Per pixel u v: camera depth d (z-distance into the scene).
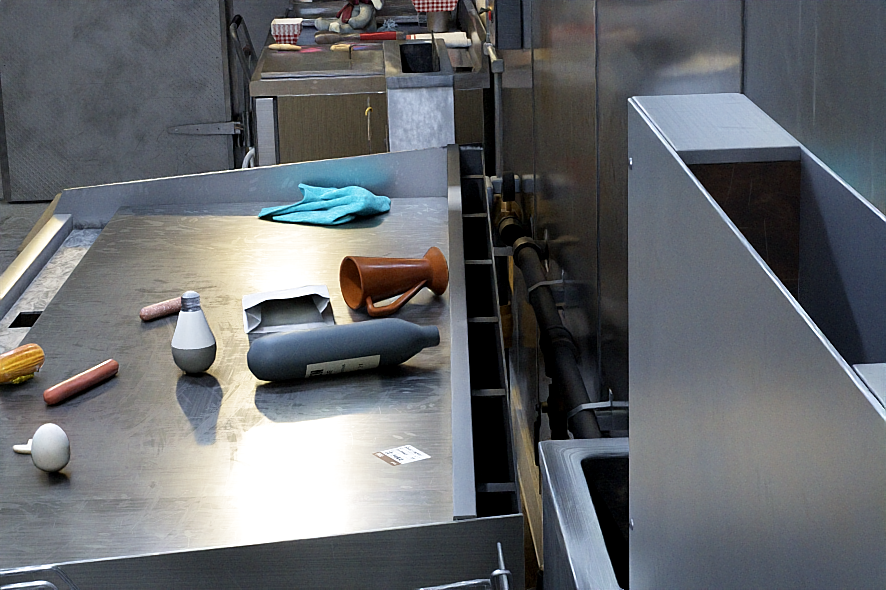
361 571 1.780
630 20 2.536
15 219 7.946
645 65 2.411
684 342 1.046
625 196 2.660
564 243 3.581
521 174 4.604
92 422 2.364
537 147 4.108
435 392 2.439
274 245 3.223
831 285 1.010
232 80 8.214
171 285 2.990
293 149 5.471
